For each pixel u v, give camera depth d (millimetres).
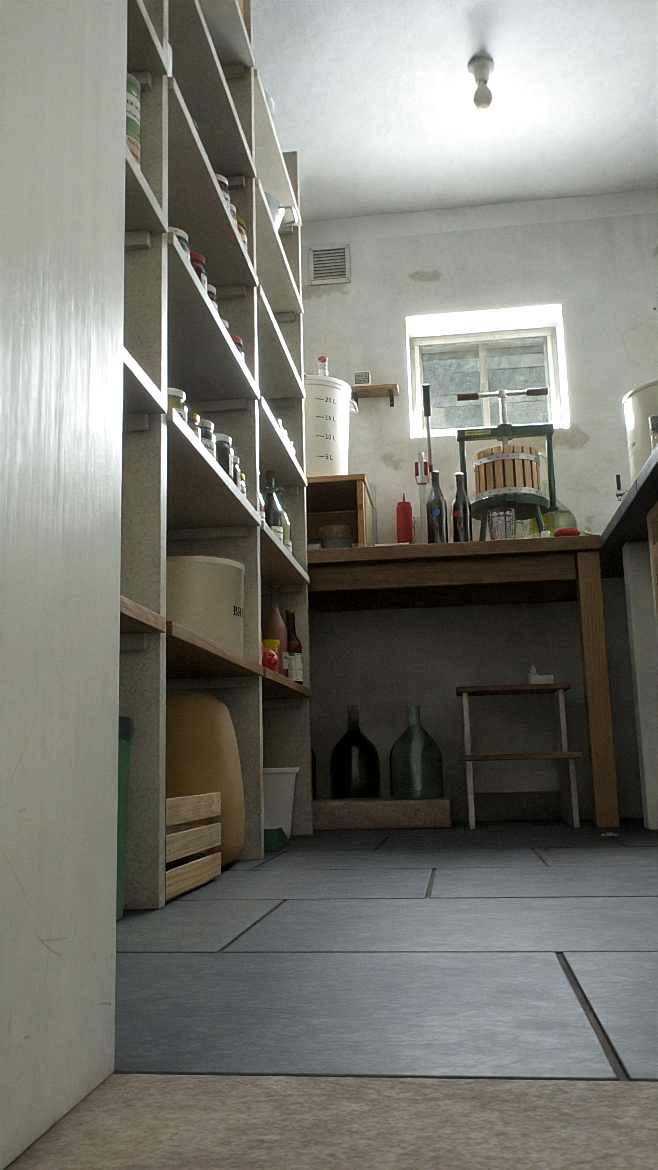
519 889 1615
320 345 3978
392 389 3831
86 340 700
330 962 1053
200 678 2330
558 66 3205
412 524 3337
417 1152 531
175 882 1579
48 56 655
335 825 3208
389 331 3951
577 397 3802
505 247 3947
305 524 3208
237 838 2062
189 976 1000
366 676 3723
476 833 2922
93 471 701
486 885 1678
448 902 1487
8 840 543
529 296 3897
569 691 3613
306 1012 841
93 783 672
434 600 3696
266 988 936
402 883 1739
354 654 3742
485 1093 623
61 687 626
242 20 2470
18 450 580
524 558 3192
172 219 2192
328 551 3236
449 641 3706
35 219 621
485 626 3697
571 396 3807
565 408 3881
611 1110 587
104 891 683
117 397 761
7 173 583
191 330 2056
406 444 3861
